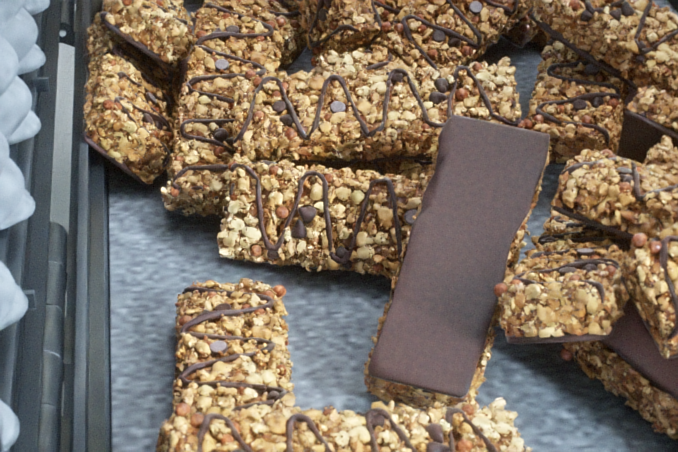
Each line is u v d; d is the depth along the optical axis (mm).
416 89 486
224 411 352
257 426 350
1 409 340
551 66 520
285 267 476
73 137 516
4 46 399
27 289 418
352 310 456
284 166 463
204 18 537
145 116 513
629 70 504
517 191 433
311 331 445
